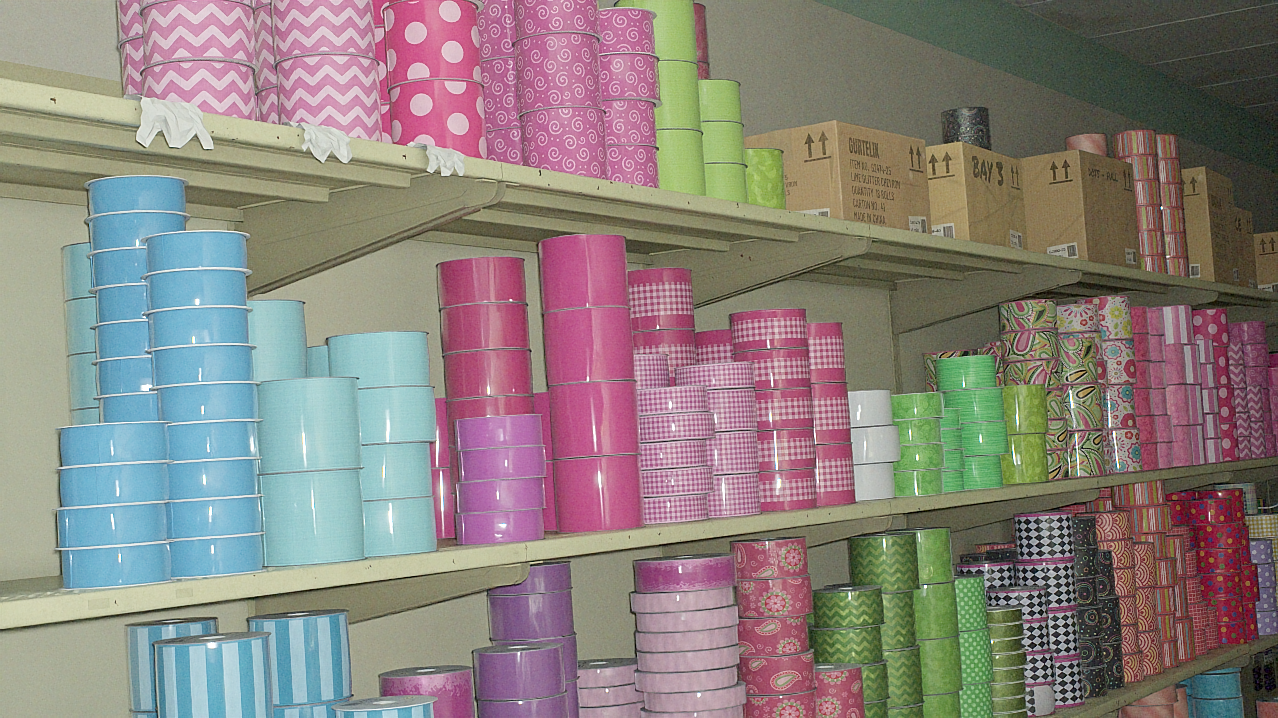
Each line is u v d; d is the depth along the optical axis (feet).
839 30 15.298
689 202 9.169
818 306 13.564
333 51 7.238
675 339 10.403
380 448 7.326
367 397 7.309
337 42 7.253
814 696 10.189
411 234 8.207
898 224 12.055
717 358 10.635
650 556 11.408
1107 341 14.564
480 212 9.197
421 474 7.407
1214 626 16.334
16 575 7.511
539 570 9.060
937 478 11.581
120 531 6.173
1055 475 13.496
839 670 10.459
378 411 7.300
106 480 6.172
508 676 8.481
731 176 9.700
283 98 7.302
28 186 7.702
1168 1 19.046
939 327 15.329
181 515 6.536
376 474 7.315
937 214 12.810
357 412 7.101
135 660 7.567
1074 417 13.814
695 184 9.366
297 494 6.943
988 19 18.058
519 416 7.959
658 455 9.226
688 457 9.258
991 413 12.281
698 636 9.185
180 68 6.654
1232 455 16.836
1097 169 14.989
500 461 7.919
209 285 6.591
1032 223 14.904
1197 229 17.261
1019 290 14.004
